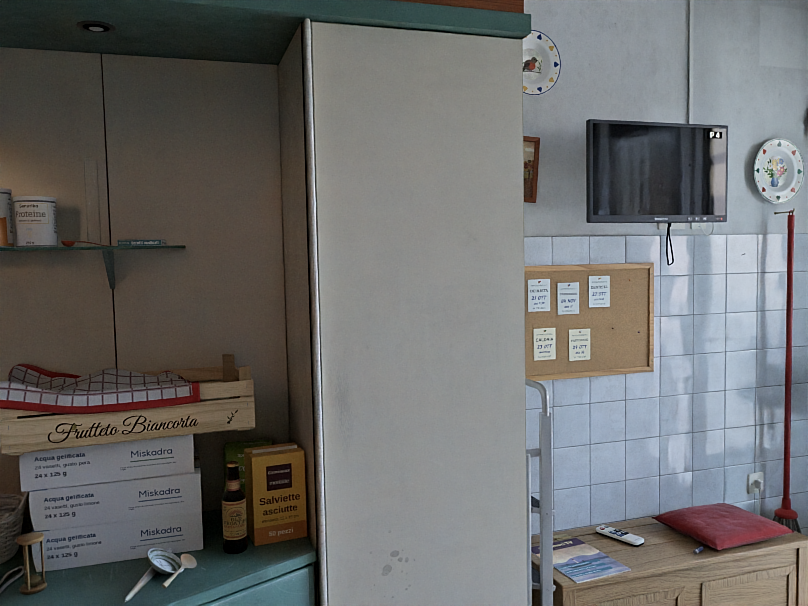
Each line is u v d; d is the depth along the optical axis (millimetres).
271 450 1870
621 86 2478
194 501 1793
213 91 2036
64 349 1954
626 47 2475
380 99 1770
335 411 1782
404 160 1799
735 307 2680
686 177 2345
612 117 2474
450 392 1876
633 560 2241
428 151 1818
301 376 1919
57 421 1639
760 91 2666
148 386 1814
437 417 1869
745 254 2680
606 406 2528
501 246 1898
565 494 2496
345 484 1801
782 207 2732
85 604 1530
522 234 1915
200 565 1716
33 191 1907
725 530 2329
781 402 2778
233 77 2050
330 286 1759
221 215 2063
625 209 2279
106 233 1969
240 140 2067
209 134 2039
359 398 1799
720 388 2681
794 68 2710
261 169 2091
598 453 2528
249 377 1809
